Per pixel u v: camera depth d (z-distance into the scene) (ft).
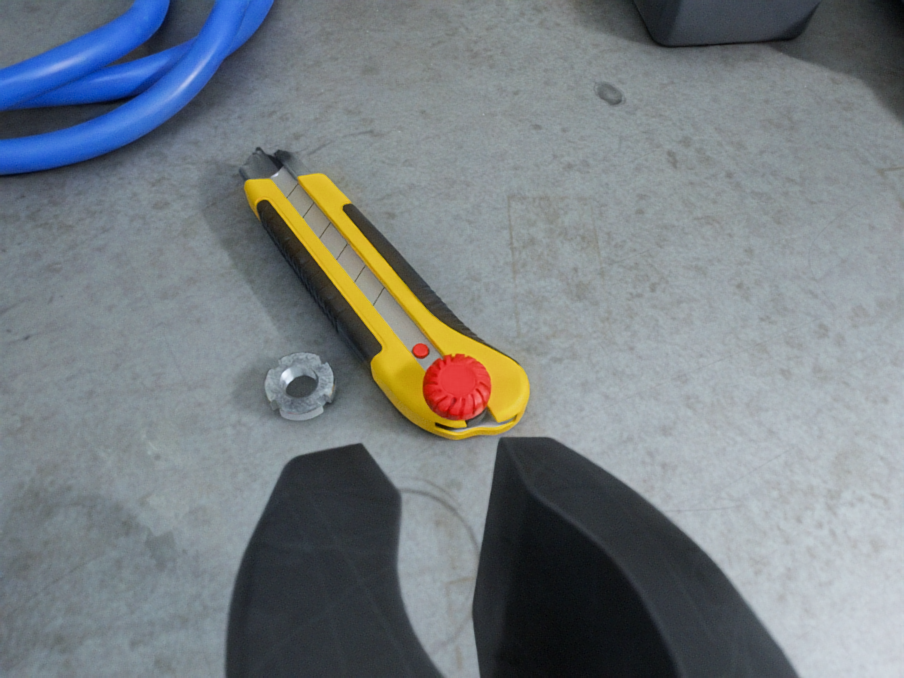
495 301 0.920
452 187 1.030
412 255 0.956
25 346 0.851
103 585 0.704
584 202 1.026
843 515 0.780
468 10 1.278
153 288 0.907
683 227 1.007
